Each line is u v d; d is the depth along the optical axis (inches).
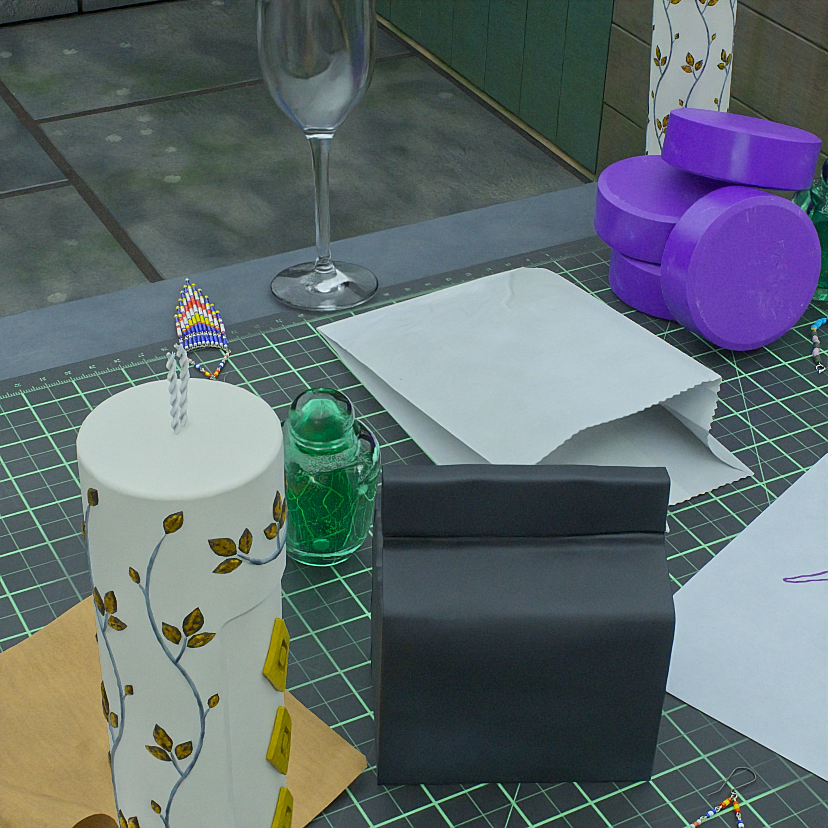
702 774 24.67
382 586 22.75
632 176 35.65
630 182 35.42
